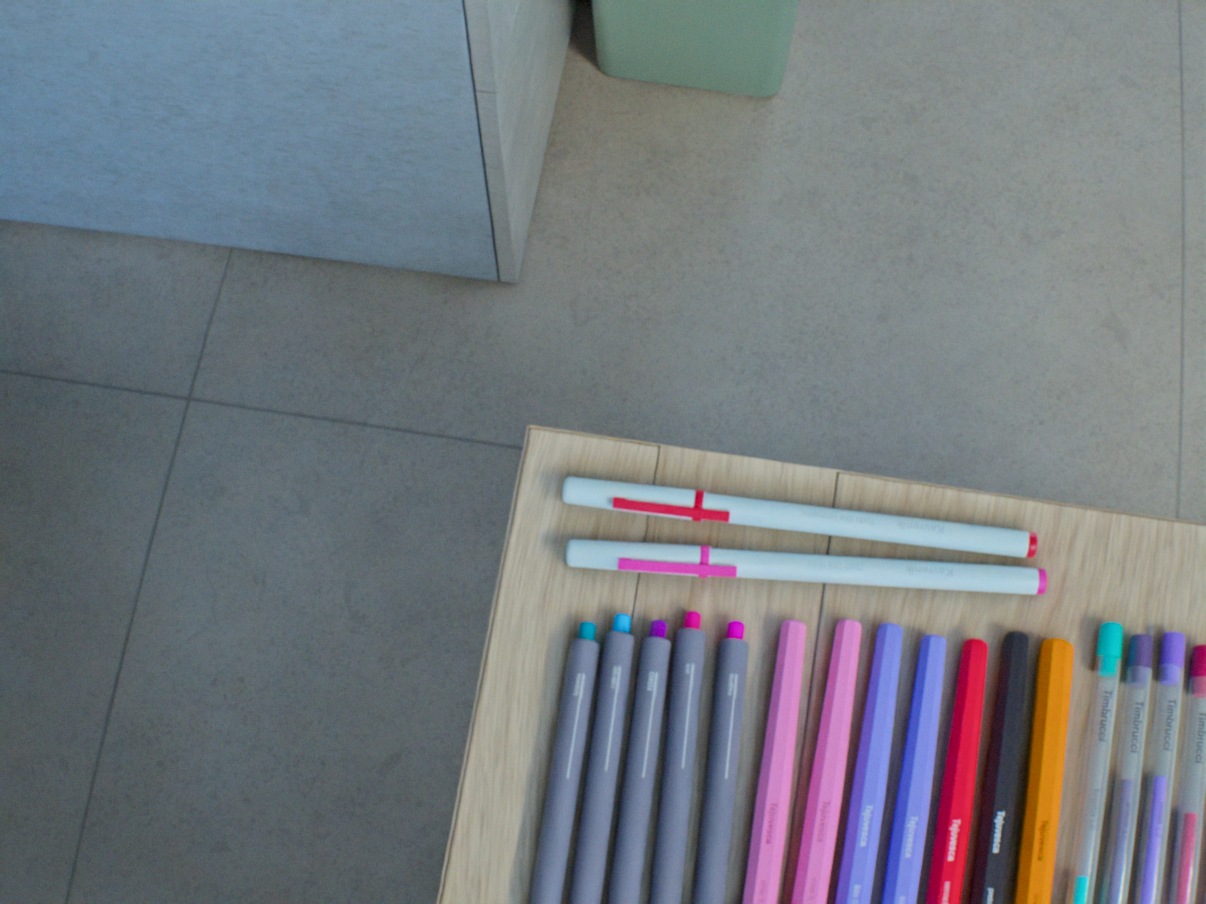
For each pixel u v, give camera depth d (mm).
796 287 1413
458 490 1346
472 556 1325
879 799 495
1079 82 1494
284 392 1379
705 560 522
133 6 1111
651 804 503
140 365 1389
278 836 1240
